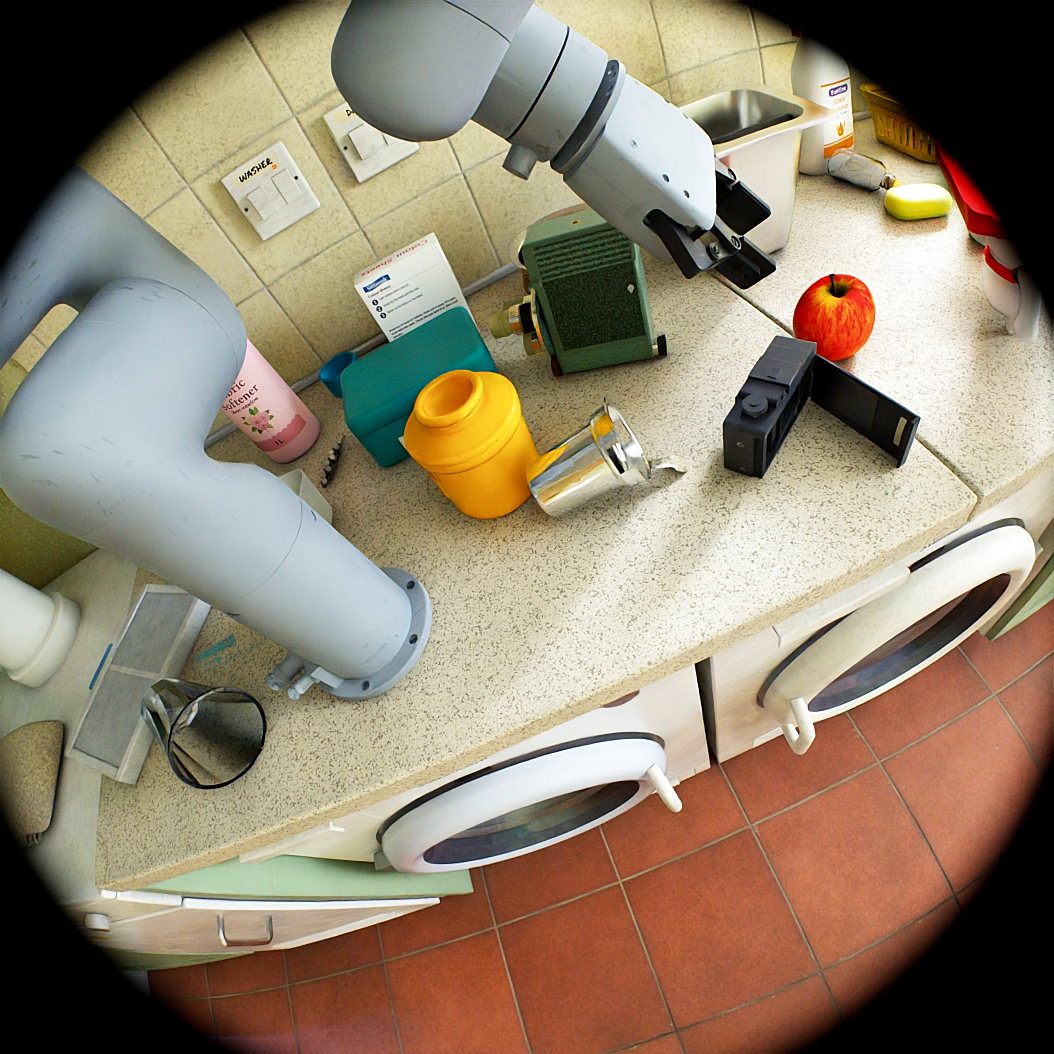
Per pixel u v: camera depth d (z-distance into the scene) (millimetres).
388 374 544
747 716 805
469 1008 979
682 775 1020
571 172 297
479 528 480
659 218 310
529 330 499
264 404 589
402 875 896
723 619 353
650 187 290
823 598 362
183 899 548
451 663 412
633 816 1087
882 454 373
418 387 512
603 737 670
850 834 918
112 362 223
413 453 425
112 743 481
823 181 594
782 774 1025
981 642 997
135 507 233
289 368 735
